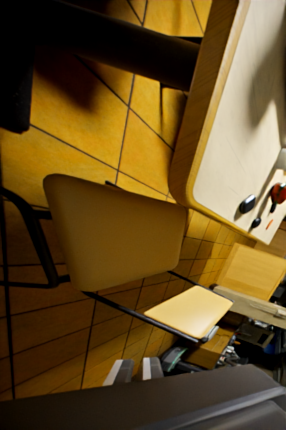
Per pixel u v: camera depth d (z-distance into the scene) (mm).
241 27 160
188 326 538
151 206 484
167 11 577
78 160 577
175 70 329
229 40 157
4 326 640
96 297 477
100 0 450
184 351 2645
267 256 2718
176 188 210
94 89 524
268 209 673
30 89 412
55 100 471
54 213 320
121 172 716
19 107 414
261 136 305
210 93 171
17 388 813
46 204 565
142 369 79
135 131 680
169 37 304
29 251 590
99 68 511
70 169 572
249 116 243
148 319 491
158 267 662
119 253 474
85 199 337
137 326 1466
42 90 445
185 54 308
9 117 411
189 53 306
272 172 470
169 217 570
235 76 183
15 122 422
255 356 6164
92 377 1286
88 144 578
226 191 299
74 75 477
